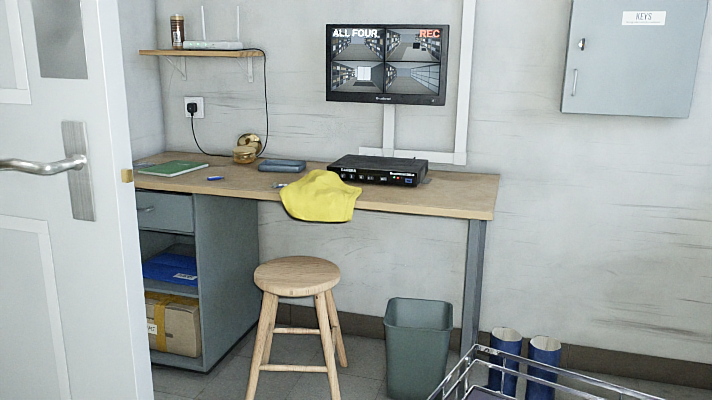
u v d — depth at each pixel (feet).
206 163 7.026
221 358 7.239
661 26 5.745
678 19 5.689
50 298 3.045
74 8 2.550
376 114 7.087
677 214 6.414
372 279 7.671
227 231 7.035
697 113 6.108
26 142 2.837
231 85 7.533
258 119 7.548
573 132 6.502
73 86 2.663
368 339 7.832
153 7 7.527
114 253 2.837
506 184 6.859
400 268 7.518
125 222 2.819
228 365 7.157
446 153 6.893
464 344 5.729
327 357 6.117
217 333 7.011
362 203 5.600
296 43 7.144
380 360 7.317
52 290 3.026
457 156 6.857
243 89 7.499
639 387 6.811
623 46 5.884
